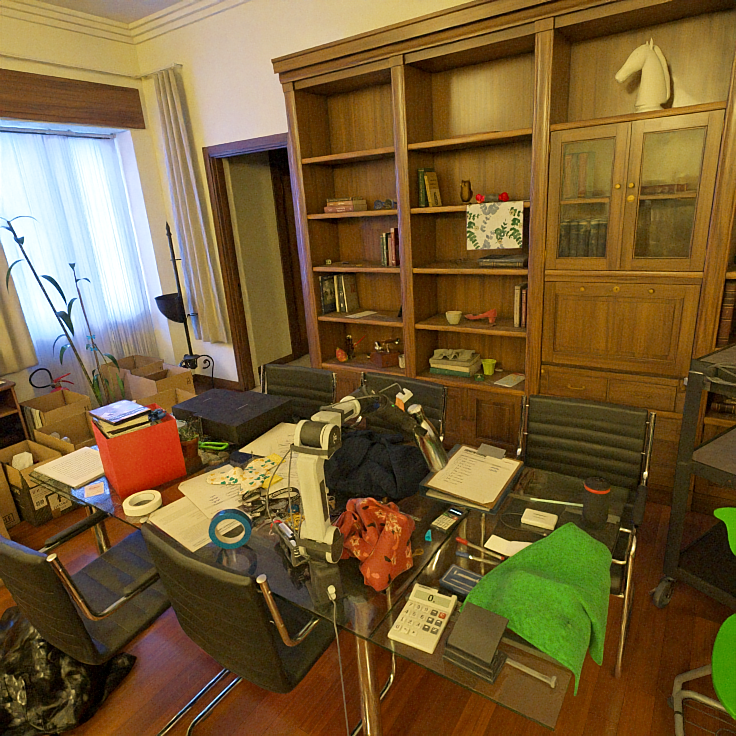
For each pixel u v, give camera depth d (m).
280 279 5.545
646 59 2.342
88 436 3.567
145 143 4.587
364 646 1.400
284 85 3.271
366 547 1.317
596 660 1.166
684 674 1.611
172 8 3.930
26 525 2.994
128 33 4.275
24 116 3.758
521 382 3.152
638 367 2.628
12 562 1.386
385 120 3.335
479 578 1.262
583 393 2.820
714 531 2.235
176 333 5.093
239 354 4.855
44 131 4.078
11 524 2.977
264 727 1.728
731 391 1.762
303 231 3.545
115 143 4.618
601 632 1.138
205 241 4.494
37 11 3.712
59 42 3.917
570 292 2.702
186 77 4.193
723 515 1.458
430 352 3.525
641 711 1.693
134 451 1.762
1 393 3.574
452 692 1.803
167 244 4.891
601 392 2.765
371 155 3.148
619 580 1.637
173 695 1.866
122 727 1.762
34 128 4.076
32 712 1.753
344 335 4.030
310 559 1.257
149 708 1.823
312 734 1.694
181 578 1.338
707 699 1.632
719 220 2.252
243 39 3.775
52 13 3.793
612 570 1.668
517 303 2.990
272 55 3.679
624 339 2.629
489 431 3.227
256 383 5.092
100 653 1.519
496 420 3.177
